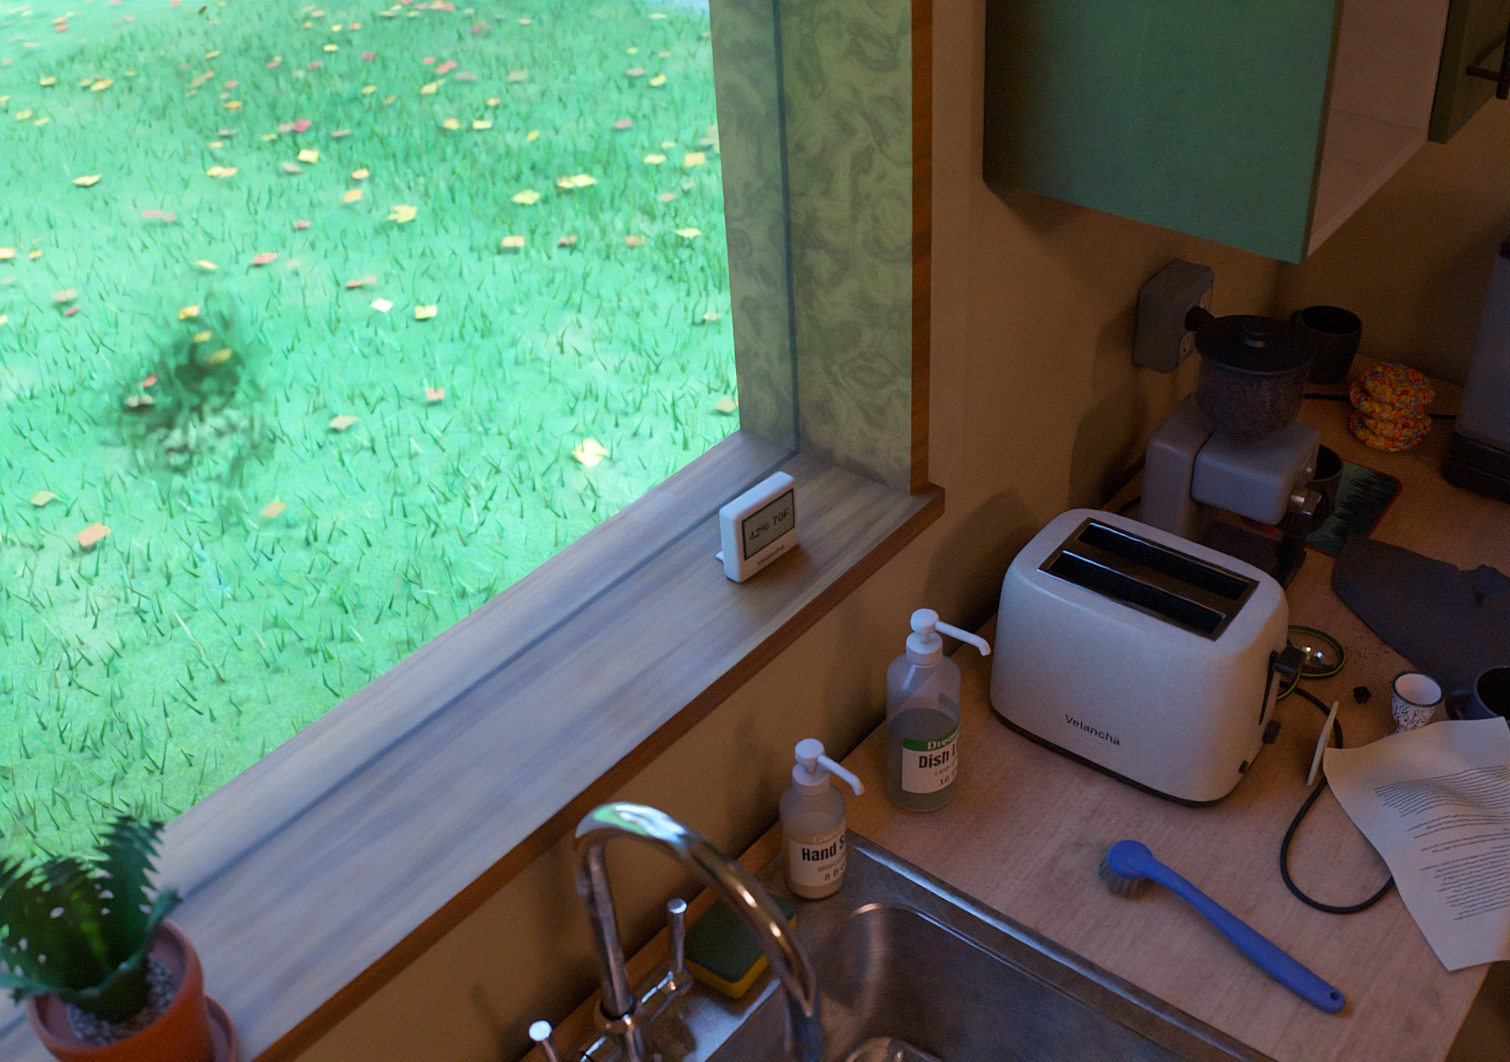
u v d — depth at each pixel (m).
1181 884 1.211
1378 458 1.774
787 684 1.319
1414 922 1.197
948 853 1.310
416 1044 1.074
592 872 0.984
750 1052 1.196
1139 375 1.729
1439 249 1.847
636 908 1.254
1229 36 1.041
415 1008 1.057
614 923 1.029
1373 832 1.276
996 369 1.421
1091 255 1.502
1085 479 1.708
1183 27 1.063
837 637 1.361
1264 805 1.325
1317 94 1.018
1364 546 1.626
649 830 0.890
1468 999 1.126
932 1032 1.326
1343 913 1.211
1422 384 1.756
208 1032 0.872
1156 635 1.250
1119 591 1.334
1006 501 1.551
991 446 1.473
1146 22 1.081
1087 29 1.119
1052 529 1.385
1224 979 1.171
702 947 1.201
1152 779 1.328
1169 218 1.159
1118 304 1.603
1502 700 1.348
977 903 1.256
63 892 0.833
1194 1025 1.133
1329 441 1.812
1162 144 1.128
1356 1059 1.094
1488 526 1.645
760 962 1.201
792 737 1.363
